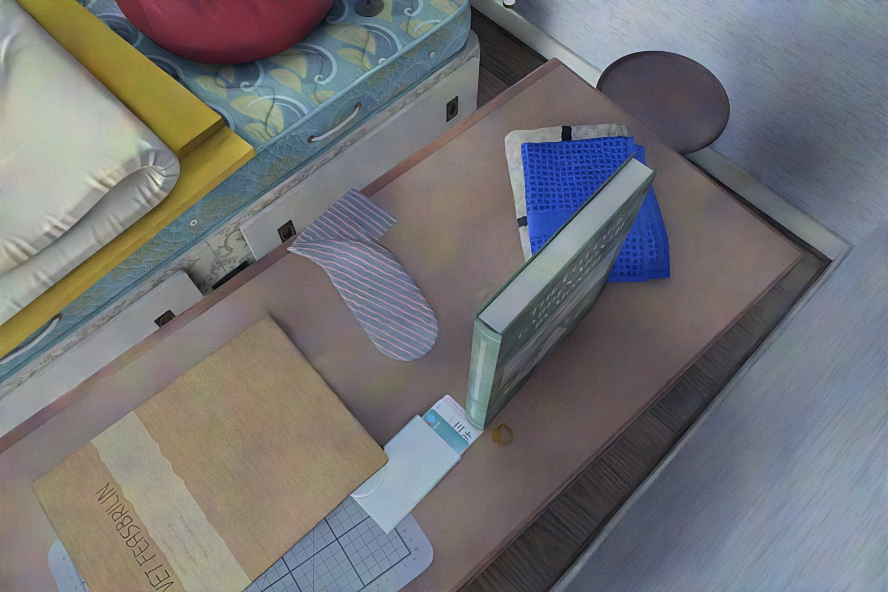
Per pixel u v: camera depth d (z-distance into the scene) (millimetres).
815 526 469
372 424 681
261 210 1663
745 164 2016
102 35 1599
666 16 1876
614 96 1505
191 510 636
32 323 1304
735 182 2073
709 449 1242
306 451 654
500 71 2329
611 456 1743
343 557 622
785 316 1895
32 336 1406
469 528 638
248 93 1600
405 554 624
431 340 719
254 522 630
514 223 788
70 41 1591
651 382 703
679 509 1012
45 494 643
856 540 394
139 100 1513
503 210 796
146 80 1540
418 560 622
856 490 455
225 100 1588
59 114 1320
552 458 667
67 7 1629
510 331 468
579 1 2076
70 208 1263
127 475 650
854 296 1168
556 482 657
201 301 741
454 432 674
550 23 2234
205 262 1645
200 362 704
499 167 824
